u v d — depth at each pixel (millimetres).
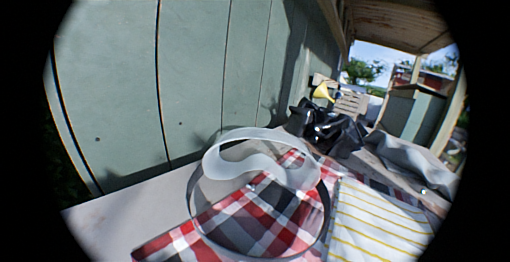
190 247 92
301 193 175
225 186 177
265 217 136
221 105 337
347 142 257
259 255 95
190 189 130
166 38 185
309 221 132
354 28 1380
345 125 292
